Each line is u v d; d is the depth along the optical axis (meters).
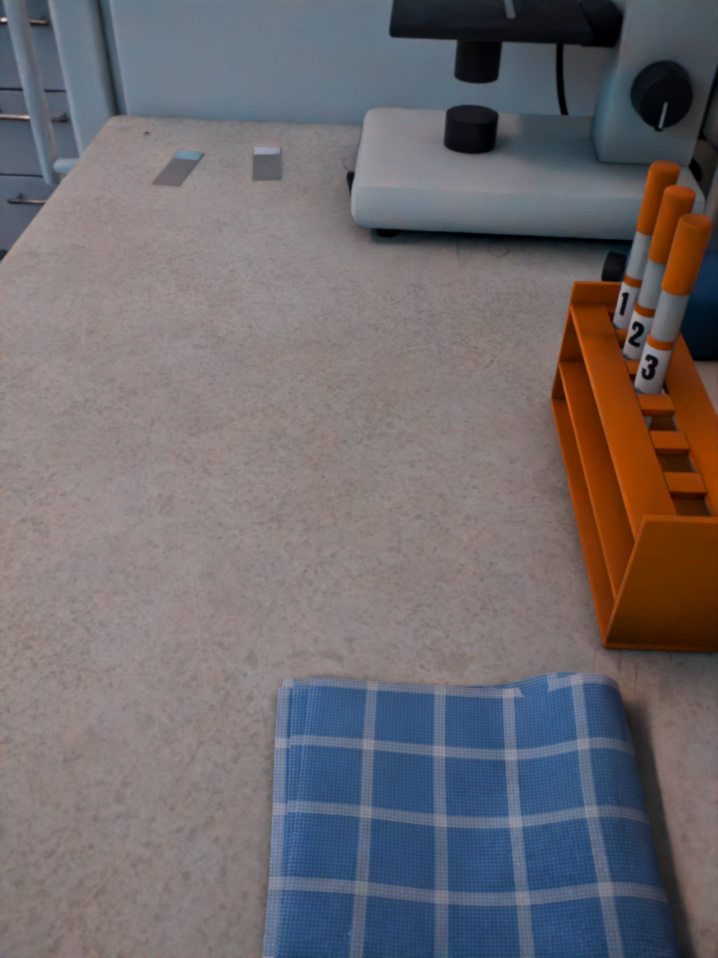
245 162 0.835
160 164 0.828
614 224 0.695
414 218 0.702
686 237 0.391
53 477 0.501
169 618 0.427
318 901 0.321
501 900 0.324
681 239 0.393
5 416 0.542
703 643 0.412
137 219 0.743
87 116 0.946
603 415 0.431
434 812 0.350
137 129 0.892
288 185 0.799
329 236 0.726
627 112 0.695
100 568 0.451
